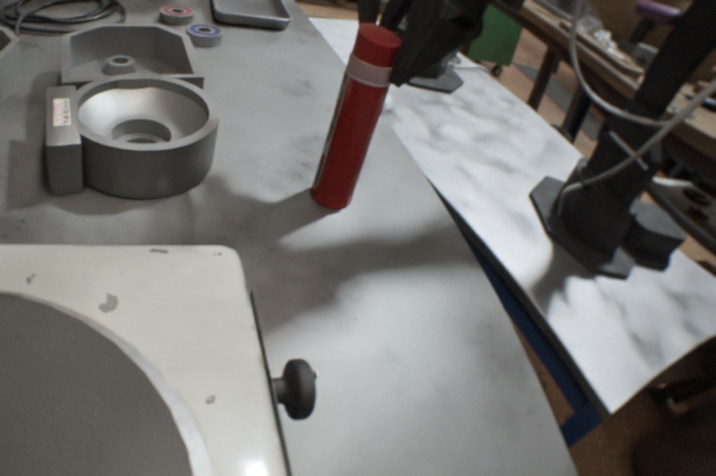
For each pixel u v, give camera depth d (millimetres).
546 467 242
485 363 301
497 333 322
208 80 540
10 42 471
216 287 248
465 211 589
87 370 190
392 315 326
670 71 421
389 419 268
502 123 808
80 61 520
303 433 258
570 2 1437
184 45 496
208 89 524
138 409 181
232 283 251
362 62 320
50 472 157
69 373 188
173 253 261
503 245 550
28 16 629
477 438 259
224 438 190
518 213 605
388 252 371
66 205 368
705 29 385
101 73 513
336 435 258
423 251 377
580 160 587
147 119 429
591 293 506
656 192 1437
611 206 516
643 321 478
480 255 562
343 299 332
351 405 273
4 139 422
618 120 506
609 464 1125
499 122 808
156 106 437
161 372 210
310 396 223
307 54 632
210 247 271
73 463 161
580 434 415
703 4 384
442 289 348
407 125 732
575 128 2164
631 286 526
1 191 372
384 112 752
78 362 192
